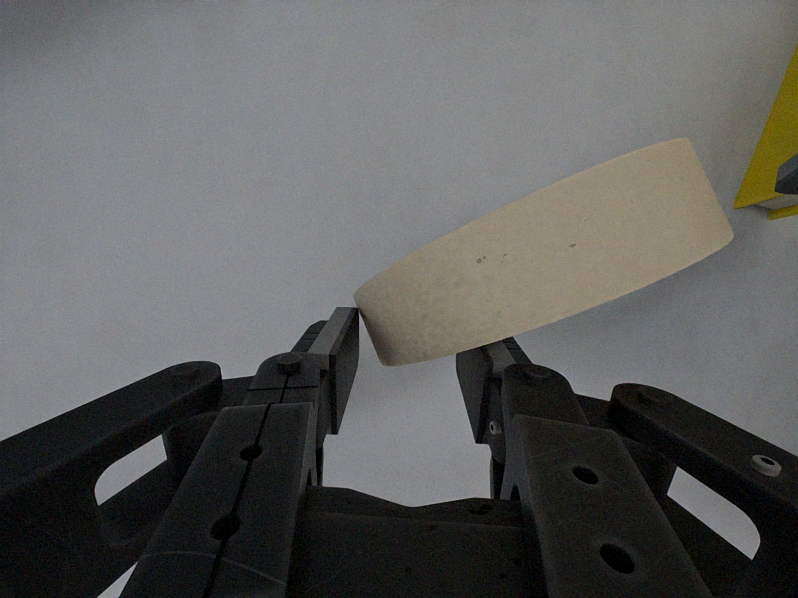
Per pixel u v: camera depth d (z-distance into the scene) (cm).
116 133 25.1
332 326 9.1
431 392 24.4
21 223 25.7
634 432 5.6
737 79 22.5
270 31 24.2
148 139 25.0
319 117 24.2
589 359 23.7
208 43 24.5
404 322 8.4
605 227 6.4
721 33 22.5
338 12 23.9
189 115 24.7
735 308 23.0
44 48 25.2
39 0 25.1
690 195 6.8
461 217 23.9
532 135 23.4
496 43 23.3
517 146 23.5
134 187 25.1
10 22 25.2
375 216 24.2
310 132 24.3
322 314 24.7
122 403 5.4
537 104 23.3
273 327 24.9
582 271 6.4
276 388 5.9
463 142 23.7
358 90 24.0
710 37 22.5
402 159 24.0
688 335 23.3
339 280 24.5
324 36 24.0
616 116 23.0
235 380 7.1
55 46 25.1
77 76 25.1
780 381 23.0
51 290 25.8
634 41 22.8
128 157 25.1
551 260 6.5
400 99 23.8
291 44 24.1
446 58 23.5
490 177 23.7
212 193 24.8
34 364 26.1
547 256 6.5
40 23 25.1
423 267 7.6
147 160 25.0
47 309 25.9
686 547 5.3
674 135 22.9
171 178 25.0
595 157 23.2
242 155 24.6
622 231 6.4
